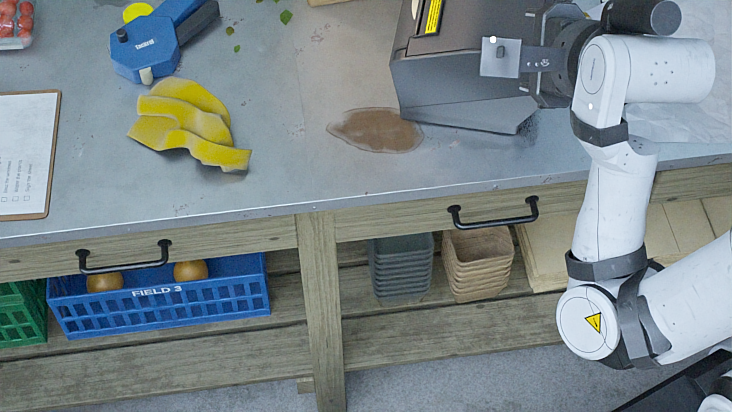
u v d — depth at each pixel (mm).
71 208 1507
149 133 1571
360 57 1652
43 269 1615
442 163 1547
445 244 2094
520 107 1504
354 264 2232
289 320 2150
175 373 2088
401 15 1524
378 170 1541
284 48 1662
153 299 2035
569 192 1639
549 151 1559
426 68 1472
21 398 2060
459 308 2163
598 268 1117
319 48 1662
